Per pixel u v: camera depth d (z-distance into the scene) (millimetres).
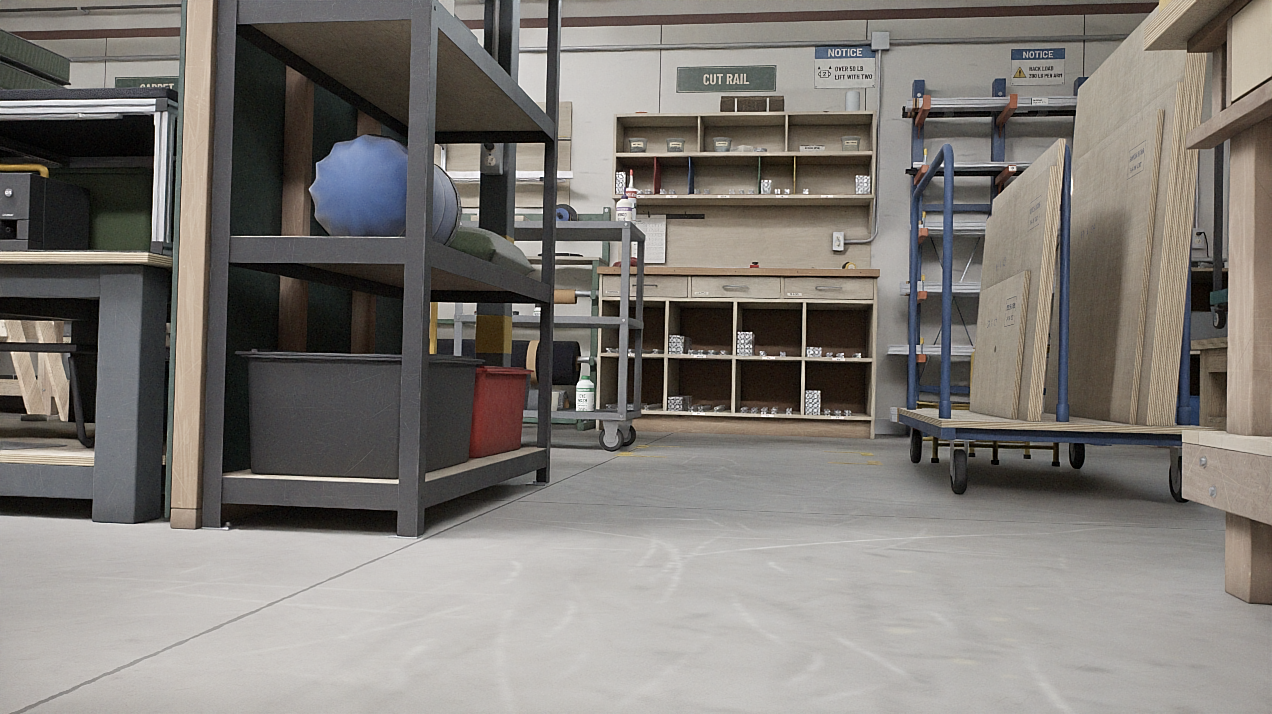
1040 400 3033
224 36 2064
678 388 6548
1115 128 3541
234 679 1070
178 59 7117
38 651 1156
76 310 3253
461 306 4454
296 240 2036
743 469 3678
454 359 2294
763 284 5906
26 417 3314
